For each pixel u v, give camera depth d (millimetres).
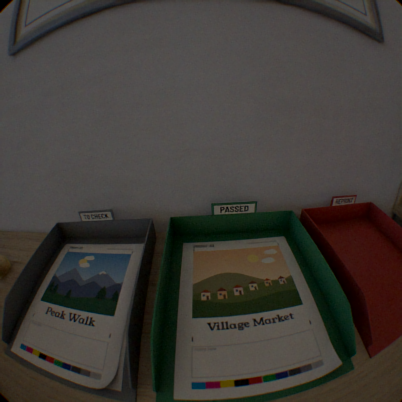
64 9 170
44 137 318
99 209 415
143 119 329
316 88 304
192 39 259
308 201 432
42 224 428
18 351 134
